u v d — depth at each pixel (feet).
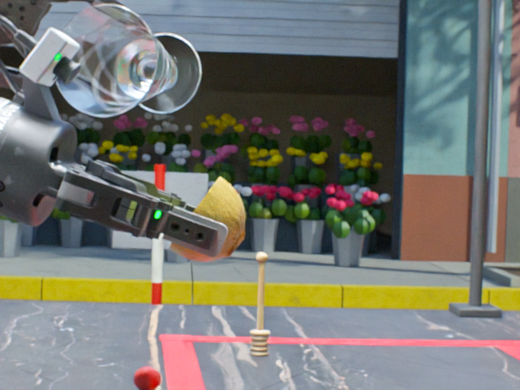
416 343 4.359
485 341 4.438
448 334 4.601
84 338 4.265
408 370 3.816
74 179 2.335
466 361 4.004
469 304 5.185
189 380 3.555
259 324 4.032
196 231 2.400
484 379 3.685
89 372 3.630
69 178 2.335
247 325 4.707
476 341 4.434
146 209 2.350
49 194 2.445
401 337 4.501
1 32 3.059
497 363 3.975
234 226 2.480
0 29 3.054
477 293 5.163
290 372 3.734
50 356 3.878
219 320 4.821
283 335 4.478
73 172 2.342
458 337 4.530
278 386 3.506
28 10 3.066
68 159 2.585
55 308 5.013
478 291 5.164
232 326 4.669
